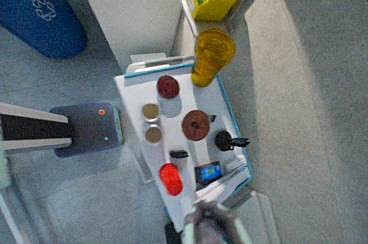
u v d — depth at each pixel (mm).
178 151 349
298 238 441
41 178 923
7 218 734
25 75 927
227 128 456
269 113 398
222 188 323
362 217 251
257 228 570
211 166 388
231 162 422
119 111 1182
